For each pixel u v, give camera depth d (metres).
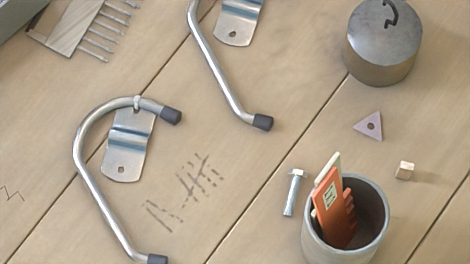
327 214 0.694
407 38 0.781
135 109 0.832
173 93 0.835
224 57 0.842
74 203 0.812
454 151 0.813
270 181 0.812
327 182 0.654
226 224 0.803
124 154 0.819
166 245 0.800
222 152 0.819
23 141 0.828
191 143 0.822
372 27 0.783
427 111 0.823
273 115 0.827
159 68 0.842
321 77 0.834
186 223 0.804
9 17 0.825
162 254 0.798
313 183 0.810
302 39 0.844
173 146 0.822
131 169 0.816
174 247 0.799
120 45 0.848
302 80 0.834
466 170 0.809
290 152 0.818
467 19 0.845
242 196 0.809
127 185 0.814
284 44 0.844
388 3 0.744
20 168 0.821
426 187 0.806
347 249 0.790
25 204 0.813
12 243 0.804
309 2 0.853
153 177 0.816
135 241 0.802
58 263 0.799
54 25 0.855
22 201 0.814
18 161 0.823
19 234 0.806
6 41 0.853
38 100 0.837
